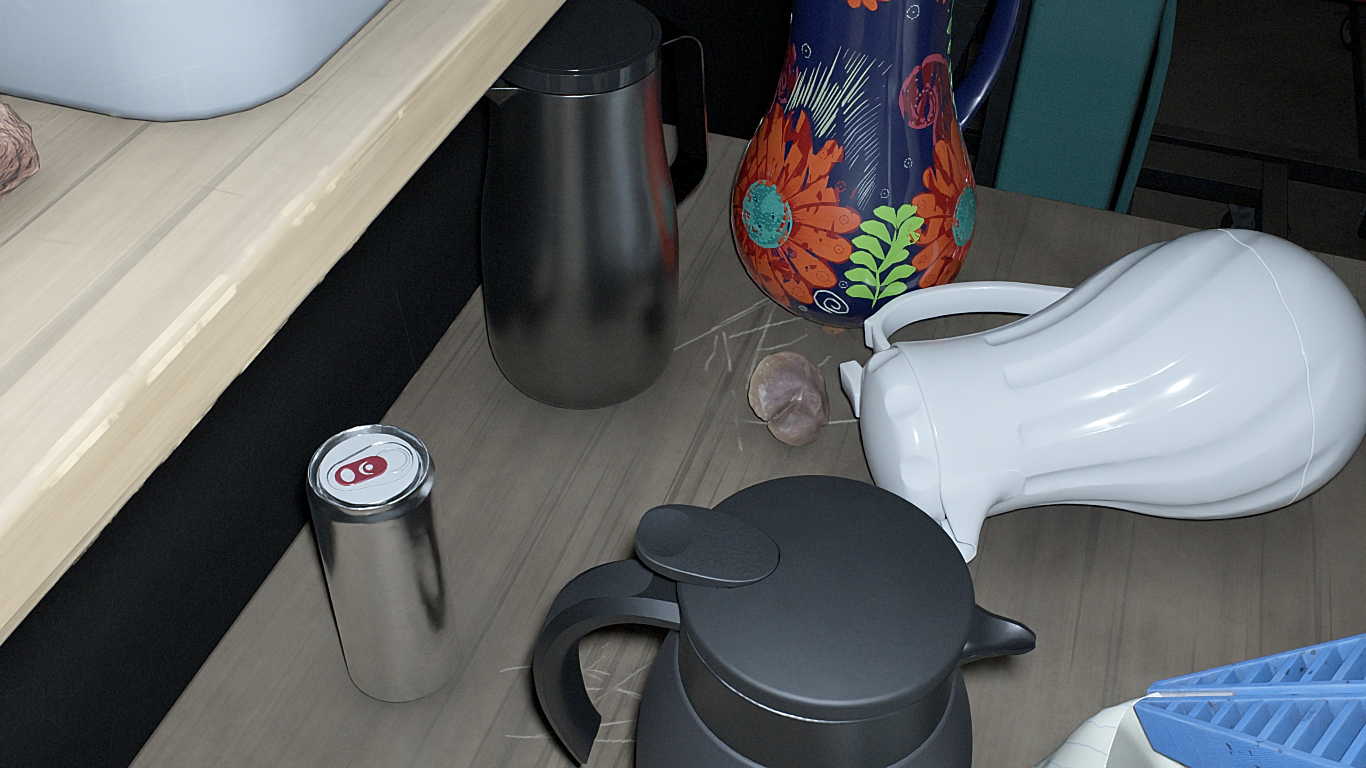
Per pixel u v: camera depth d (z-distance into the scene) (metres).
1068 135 1.128
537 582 0.745
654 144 0.747
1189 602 0.744
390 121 0.307
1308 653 0.355
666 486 0.801
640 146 0.736
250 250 0.267
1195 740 0.354
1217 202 2.455
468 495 0.792
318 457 0.611
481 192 1.007
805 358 0.826
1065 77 1.096
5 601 0.219
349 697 0.687
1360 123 2.435
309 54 0.306
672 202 0.786
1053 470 0.717
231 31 0.284
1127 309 0.713
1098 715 0.388
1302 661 0.356
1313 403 0.687
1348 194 2.482
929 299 0.843
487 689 0.693
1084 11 1.057
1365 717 0.324
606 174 0.731
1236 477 0.703
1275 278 0.698
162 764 0.657
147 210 0.276
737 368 0.880
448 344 0.892
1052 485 0.726
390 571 0.612
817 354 0.892
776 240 0.841
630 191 0.745
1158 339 0.697
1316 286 0.700
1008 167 1.164
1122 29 1.056
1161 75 1.153
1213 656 0.717
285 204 0.279
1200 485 0.709
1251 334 0.688
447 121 0.335
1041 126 1.130
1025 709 0.690
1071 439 0.709
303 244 0.282
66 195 0.280
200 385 0.258
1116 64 1.076
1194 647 0.721
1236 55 2.865
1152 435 0.700
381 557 0.604
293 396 0.808
